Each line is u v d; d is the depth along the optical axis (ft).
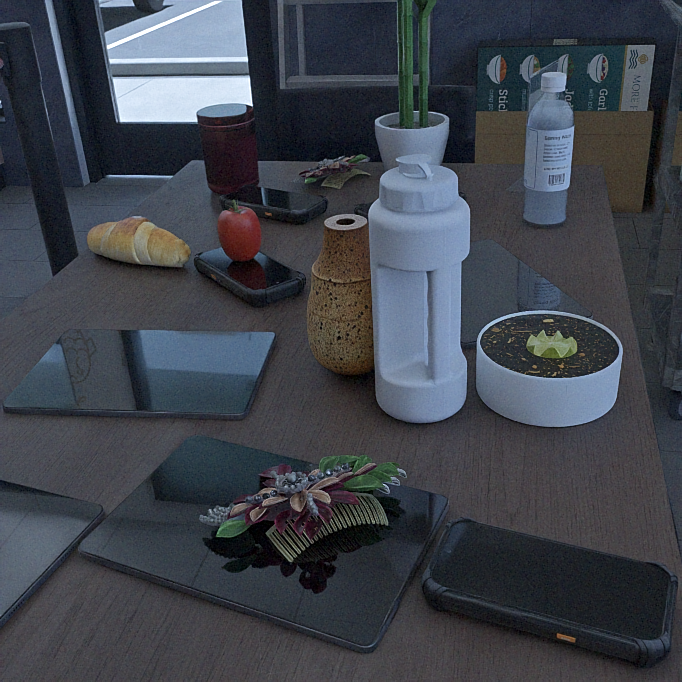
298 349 3.056
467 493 2.299
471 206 4.262
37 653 1.892
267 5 11.297
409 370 2.561
